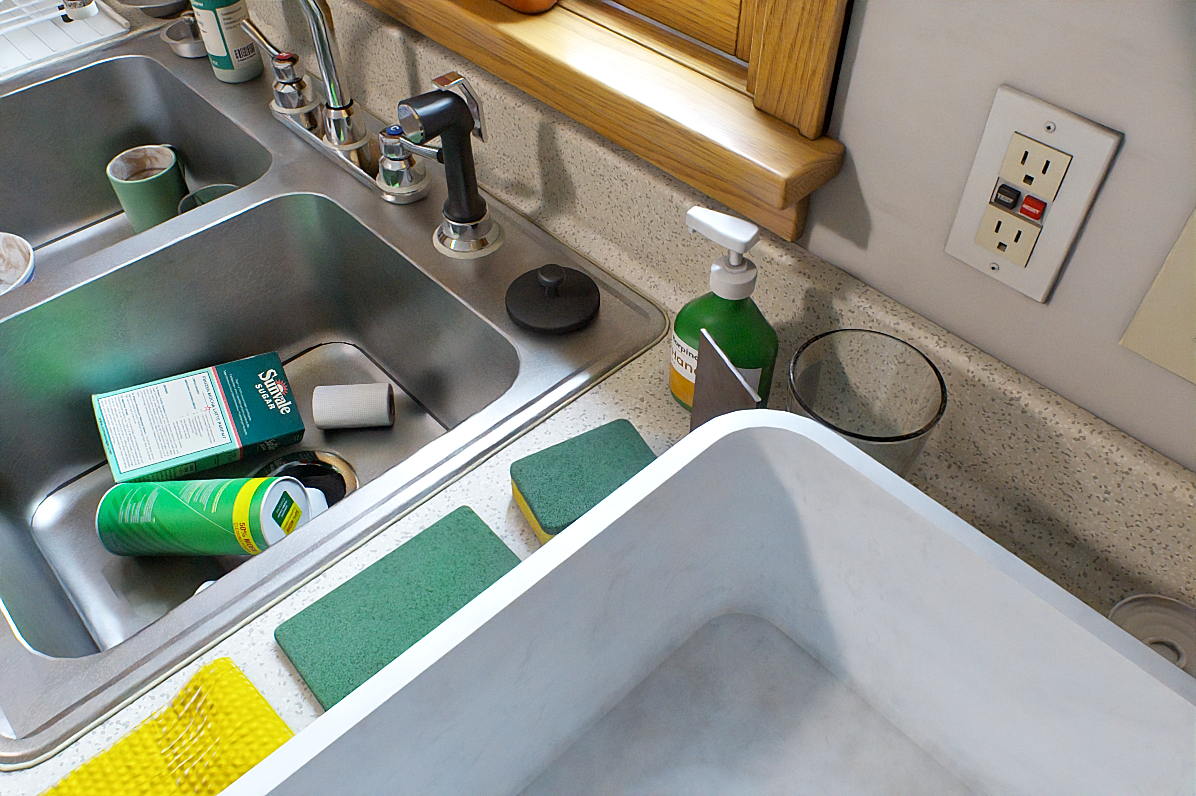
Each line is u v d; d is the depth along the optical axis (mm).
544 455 625
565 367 725
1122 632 404
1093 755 431
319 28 834
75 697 537
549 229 853
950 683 482
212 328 911
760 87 605
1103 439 544
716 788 501
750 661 553
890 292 631
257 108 1001
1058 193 496
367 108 1004
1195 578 539
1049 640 422
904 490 458
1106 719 417
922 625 479
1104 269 505
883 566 482
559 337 749
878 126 568
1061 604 414
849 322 646
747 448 496
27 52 1090
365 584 583
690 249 737
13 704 534
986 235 542
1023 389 572
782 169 569
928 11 504
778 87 594
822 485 490
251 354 960
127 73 1101
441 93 726
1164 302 483
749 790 501
